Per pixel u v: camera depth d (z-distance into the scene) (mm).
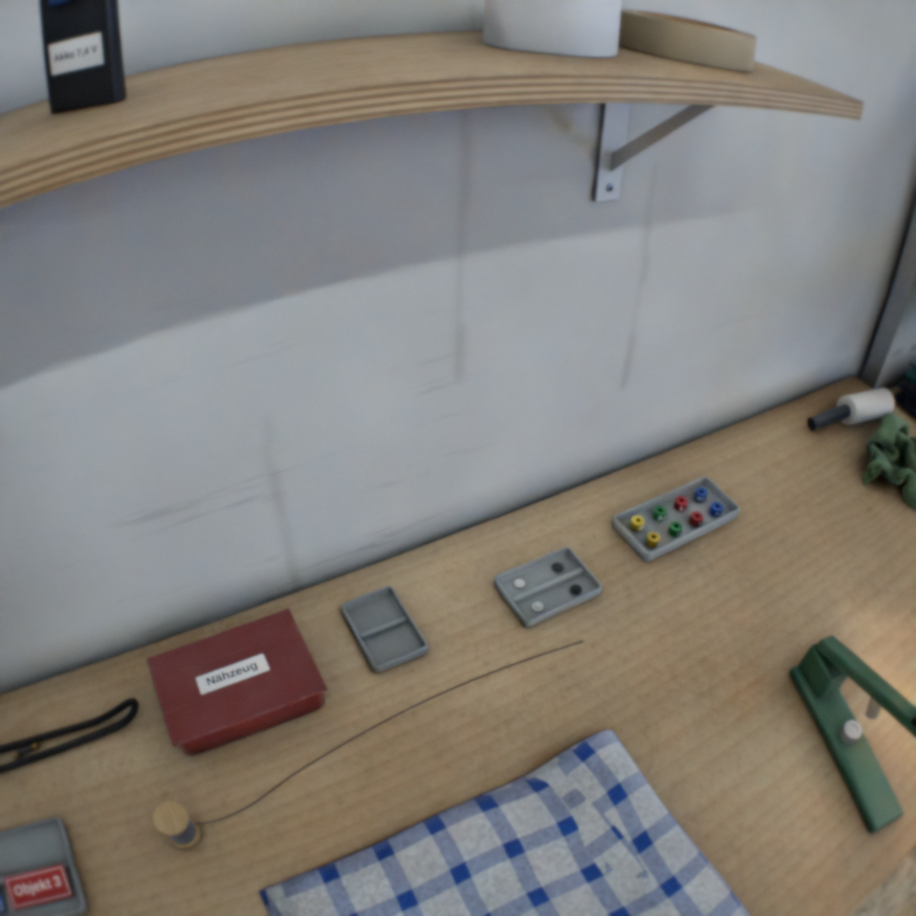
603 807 555
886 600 742
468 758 613
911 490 850
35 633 617
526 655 699
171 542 641
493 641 712
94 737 597
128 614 667
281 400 608
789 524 839
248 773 592
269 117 269
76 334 473
